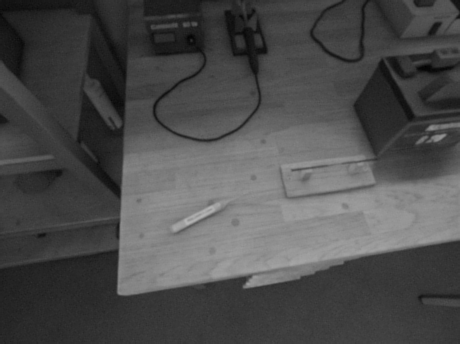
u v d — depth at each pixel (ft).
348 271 4.138
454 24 2.123
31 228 2.613
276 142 1.676
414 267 4.195
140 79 1.881
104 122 3.209
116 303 3.838
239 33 2.078
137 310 3.806
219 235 1.401
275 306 3.886
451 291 4.053
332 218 1.462
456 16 2.060
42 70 1.892
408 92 1.352
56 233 3.877
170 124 1.713
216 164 1.592
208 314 3.812
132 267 1.316
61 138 1.496
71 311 3.775
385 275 4.127
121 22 2.423
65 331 3.665
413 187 1.563
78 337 3.638
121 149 3.047
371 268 4.168
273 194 1.516
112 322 3.729
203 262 1.337
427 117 1.315
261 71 1.952
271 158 1.622
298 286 4.019
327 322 3.812
